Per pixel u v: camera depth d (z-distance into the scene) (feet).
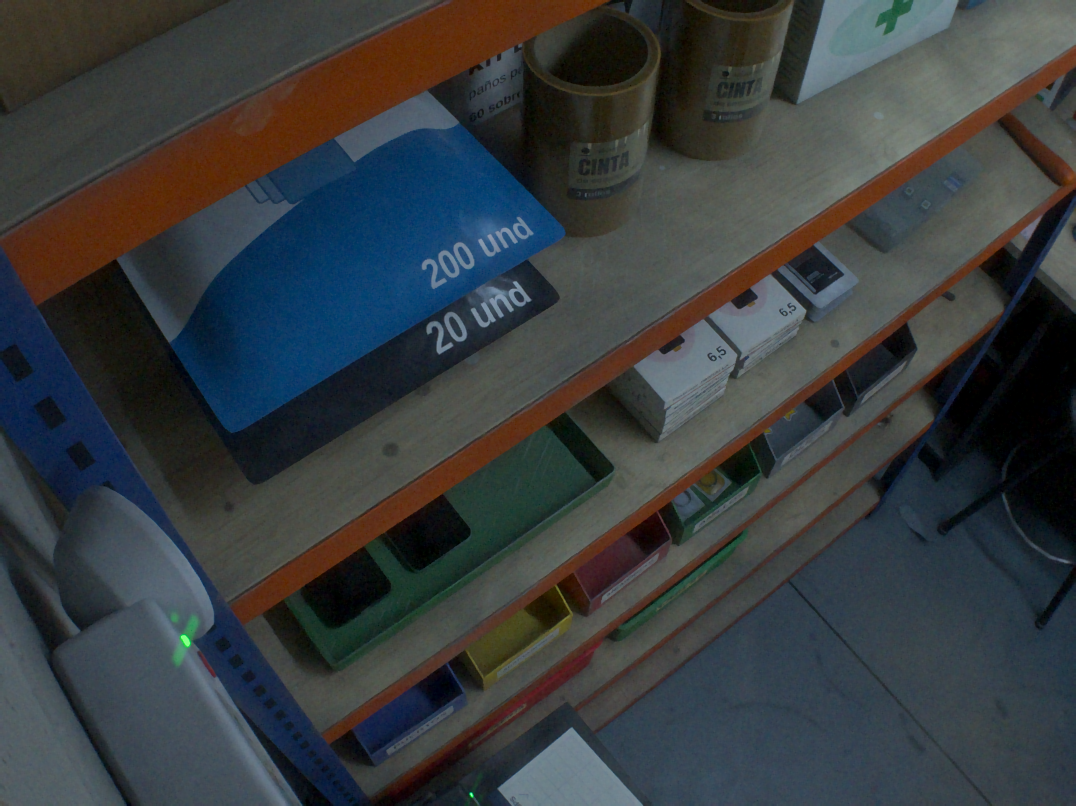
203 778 1.238
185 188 1.248
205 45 1.254
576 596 4.518
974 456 8.016
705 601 5.831
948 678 7.109
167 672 1.306
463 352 2.292
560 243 2.594
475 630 3.333
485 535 3.464
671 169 2.726
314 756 3.215
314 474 2.267
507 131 2.785
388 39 1.287
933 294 4.076
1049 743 6.842
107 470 1.527
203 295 2.012
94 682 1.294
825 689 7.079
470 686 4.393
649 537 4.737
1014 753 6.815
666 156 2.749
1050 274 5.725
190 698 1.289
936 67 2.972
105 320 2.464
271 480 2.258
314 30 1.266
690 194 2.683
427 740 4.272
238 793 1.230
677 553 4.713
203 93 1.210
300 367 1.986
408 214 2.085
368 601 3.309
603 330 2.466
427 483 2.309
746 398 3.753
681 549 4.723
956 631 7.287
